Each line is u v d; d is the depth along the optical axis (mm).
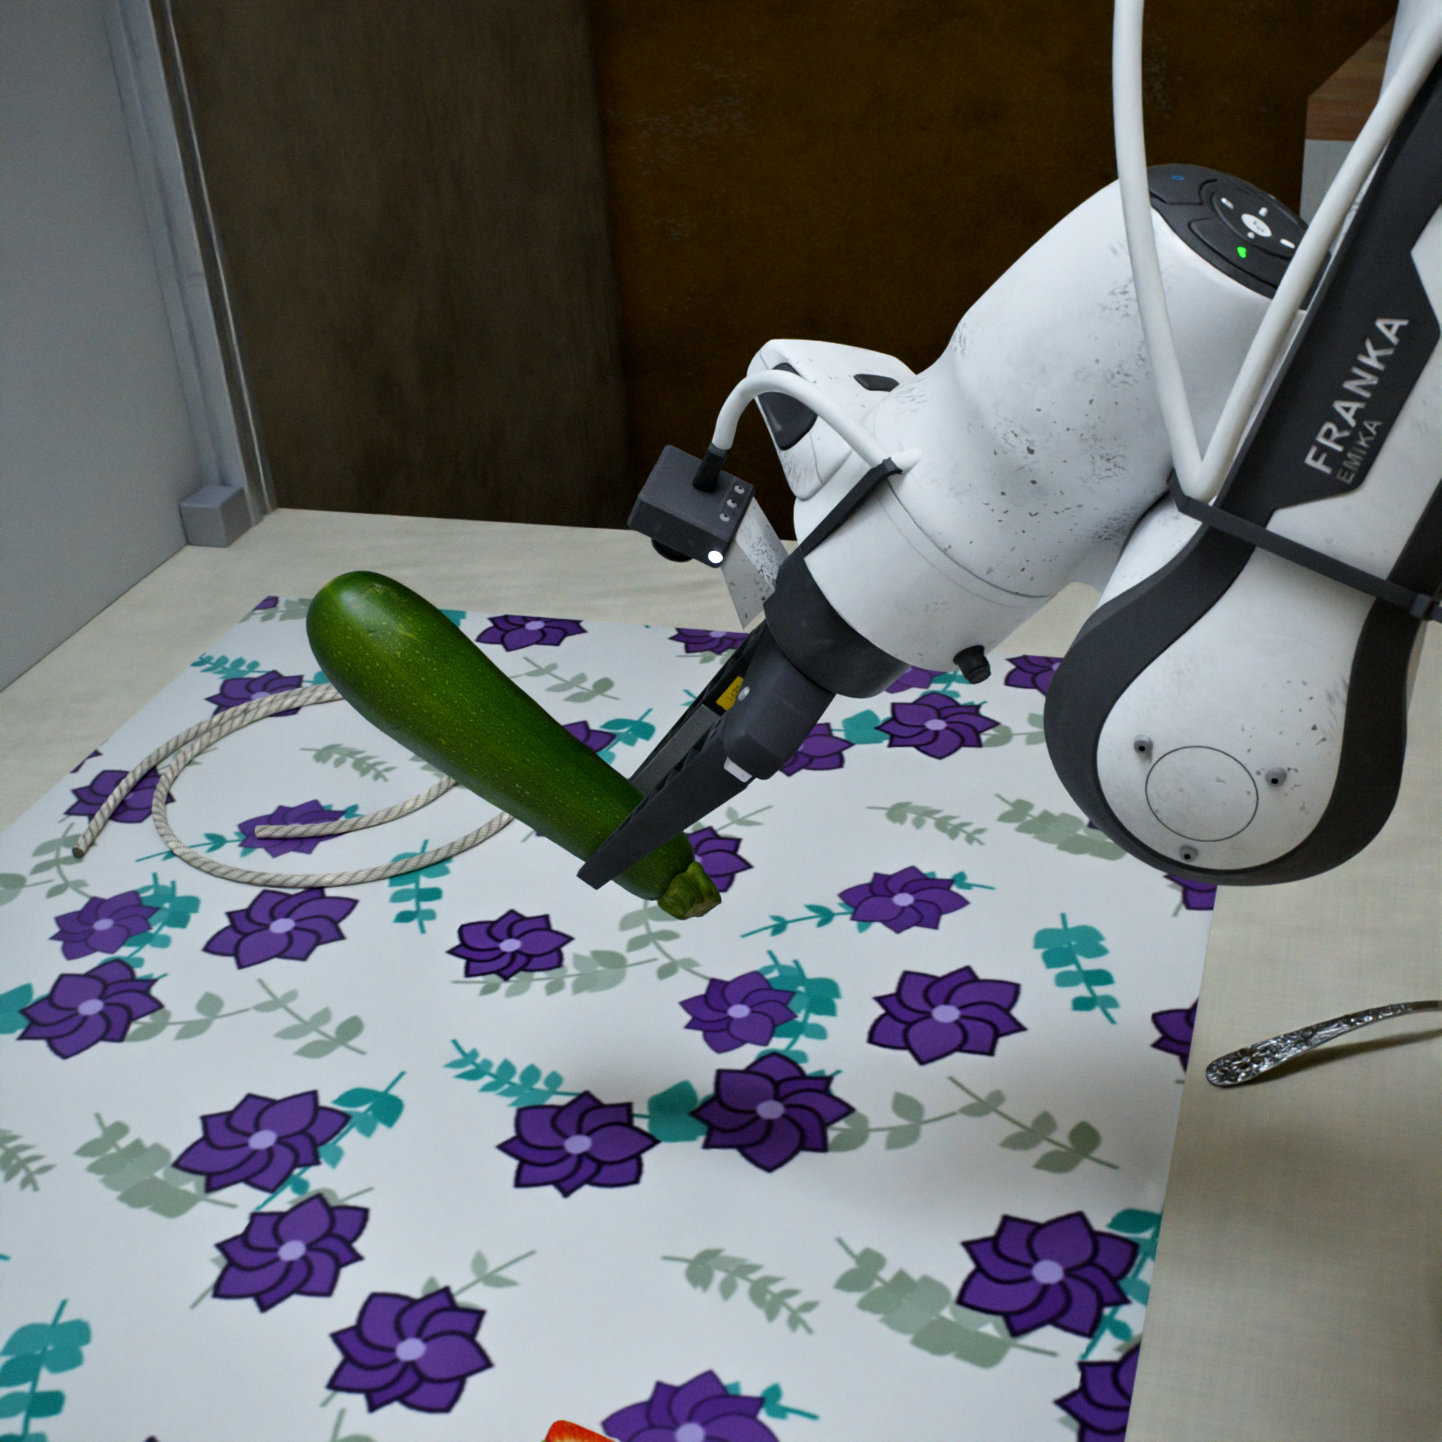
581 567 1481
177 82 1445
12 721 1329
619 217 2978
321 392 2150
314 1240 878
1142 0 494
